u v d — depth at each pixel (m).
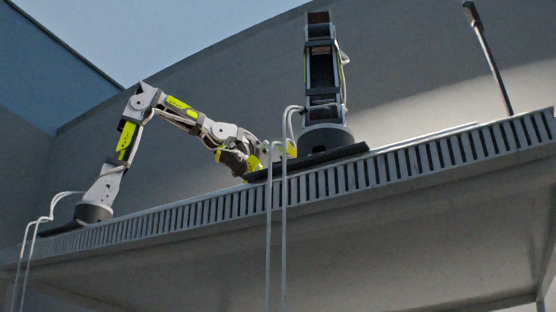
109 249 0.674
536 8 1.812
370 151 0.538
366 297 1.047
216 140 1.193
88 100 4.492
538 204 0.548
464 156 0.428
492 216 0.582
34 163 3.673
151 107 1.095
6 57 3.538
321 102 0.743
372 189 0.467
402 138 1.923
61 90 4.154
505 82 1.756
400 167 0.459
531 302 1.177
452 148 0.437
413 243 0.676
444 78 1.939
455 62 1.944
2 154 3.351
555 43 1.685
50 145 3.896
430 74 1.991
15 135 3.524
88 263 0.732
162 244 0.651
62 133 3.892
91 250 0.685
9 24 3.604
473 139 0.428
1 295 0.911
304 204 0.501
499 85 0.956
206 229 0.576
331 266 0.784
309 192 0.507
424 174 0.439
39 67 3.919
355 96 2.173
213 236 0.604
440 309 1.285
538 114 0.397
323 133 0.633
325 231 0.534
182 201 0.672
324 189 0.498
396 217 0.496
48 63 4.039
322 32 0.857
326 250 0.698
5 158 3.375
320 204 0.501
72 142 3.665
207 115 2.729
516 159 0.407
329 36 0.836
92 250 0.685
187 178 2.561
